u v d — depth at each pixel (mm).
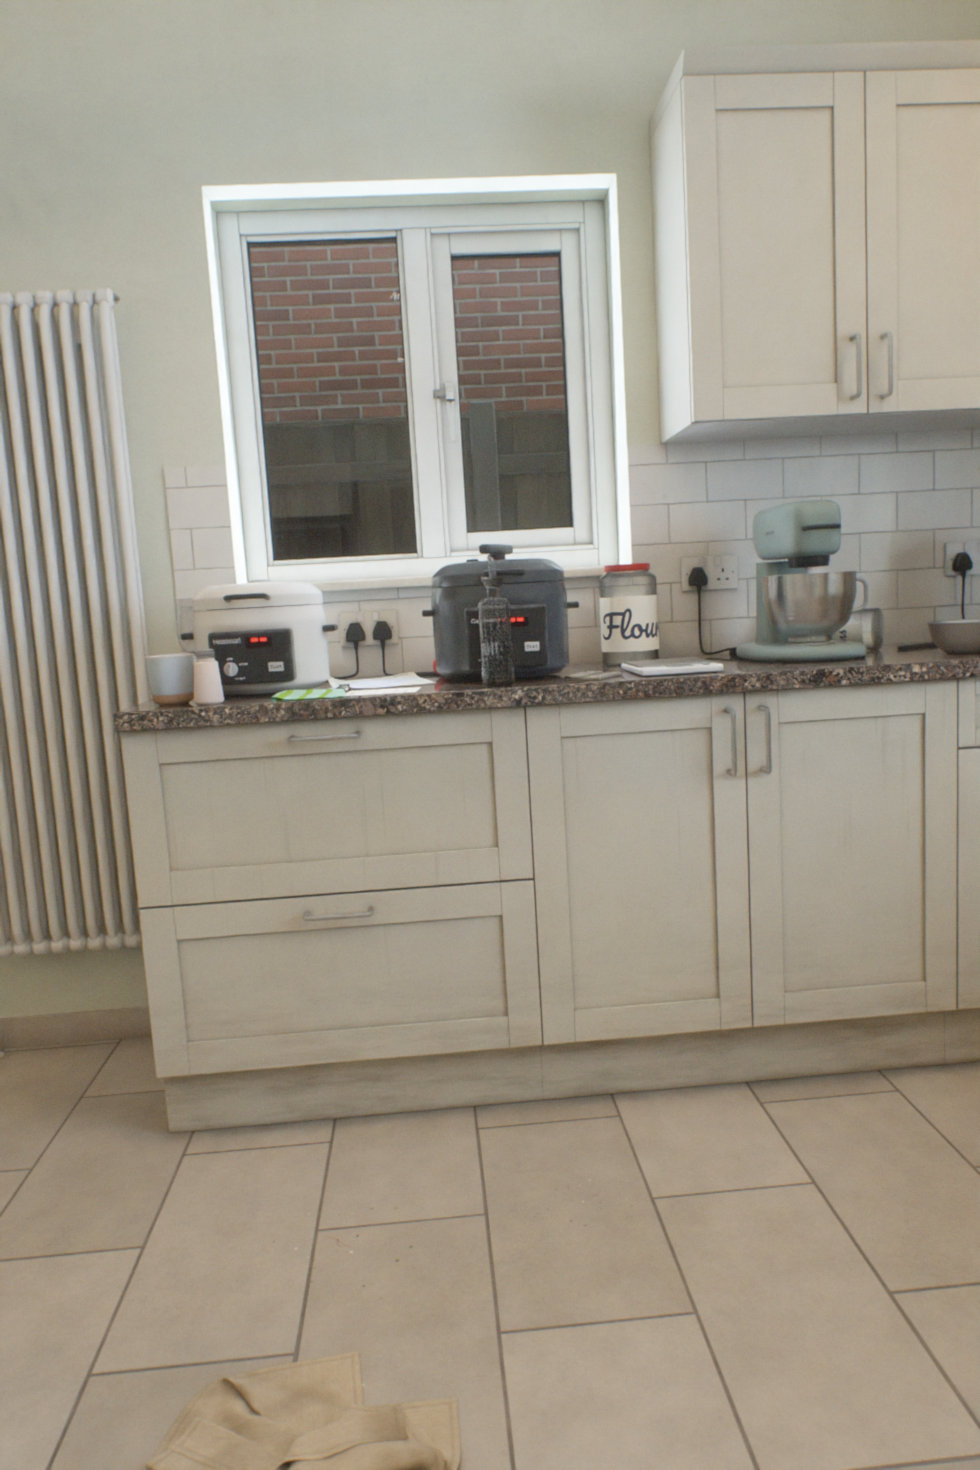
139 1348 1537
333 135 2448
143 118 2414
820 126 2223
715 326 2253
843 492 2635
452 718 2049
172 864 2052
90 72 2393
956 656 2156
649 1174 1918
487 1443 1328
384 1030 2120
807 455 2616
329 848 2071
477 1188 1905
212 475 2518
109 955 2657
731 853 2125
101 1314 1618
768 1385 1397
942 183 2256
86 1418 1408
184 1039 2092
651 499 2602
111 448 2501
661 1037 2223
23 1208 1925
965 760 2136
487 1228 1782
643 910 2134
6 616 2483
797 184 2234
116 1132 2191
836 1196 1817
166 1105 2299
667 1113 2138
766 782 2111
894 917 2176
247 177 2446
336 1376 1456
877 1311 1526
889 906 2172
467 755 2067
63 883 2535
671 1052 2229
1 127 2394
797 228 2246
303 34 2416
